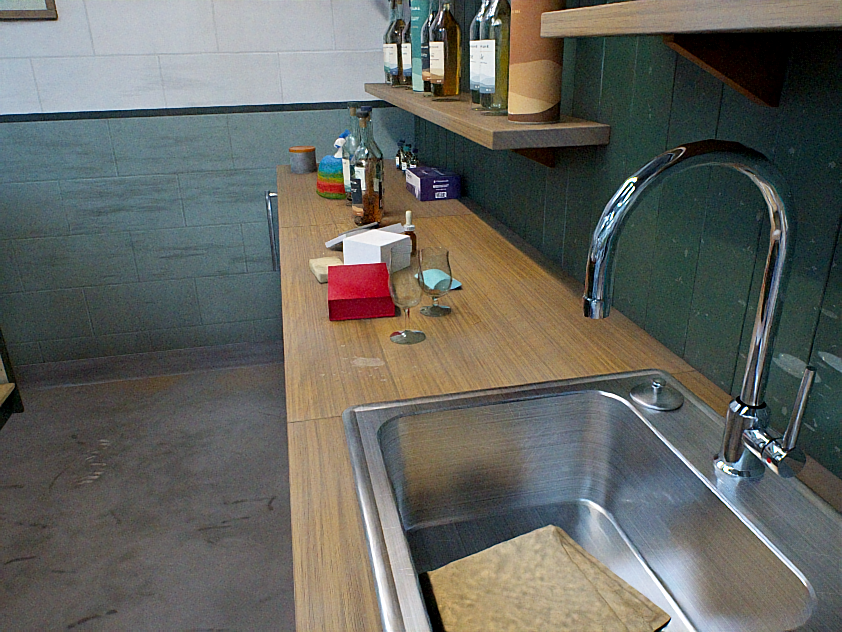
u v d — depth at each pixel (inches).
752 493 26.81
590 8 29.41
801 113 27.72
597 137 43.89
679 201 37.01
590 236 48.44
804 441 29.42
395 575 23.05
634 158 41.29
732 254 33.00
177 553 75.18
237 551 75.31
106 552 75.54
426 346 40.76
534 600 28.82
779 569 23.65
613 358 38.72
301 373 37.71
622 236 43.77
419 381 36.54
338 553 24.24
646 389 34.38
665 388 34.46
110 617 66.82
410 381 36.56
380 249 51.87
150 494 85.30
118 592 69.90
